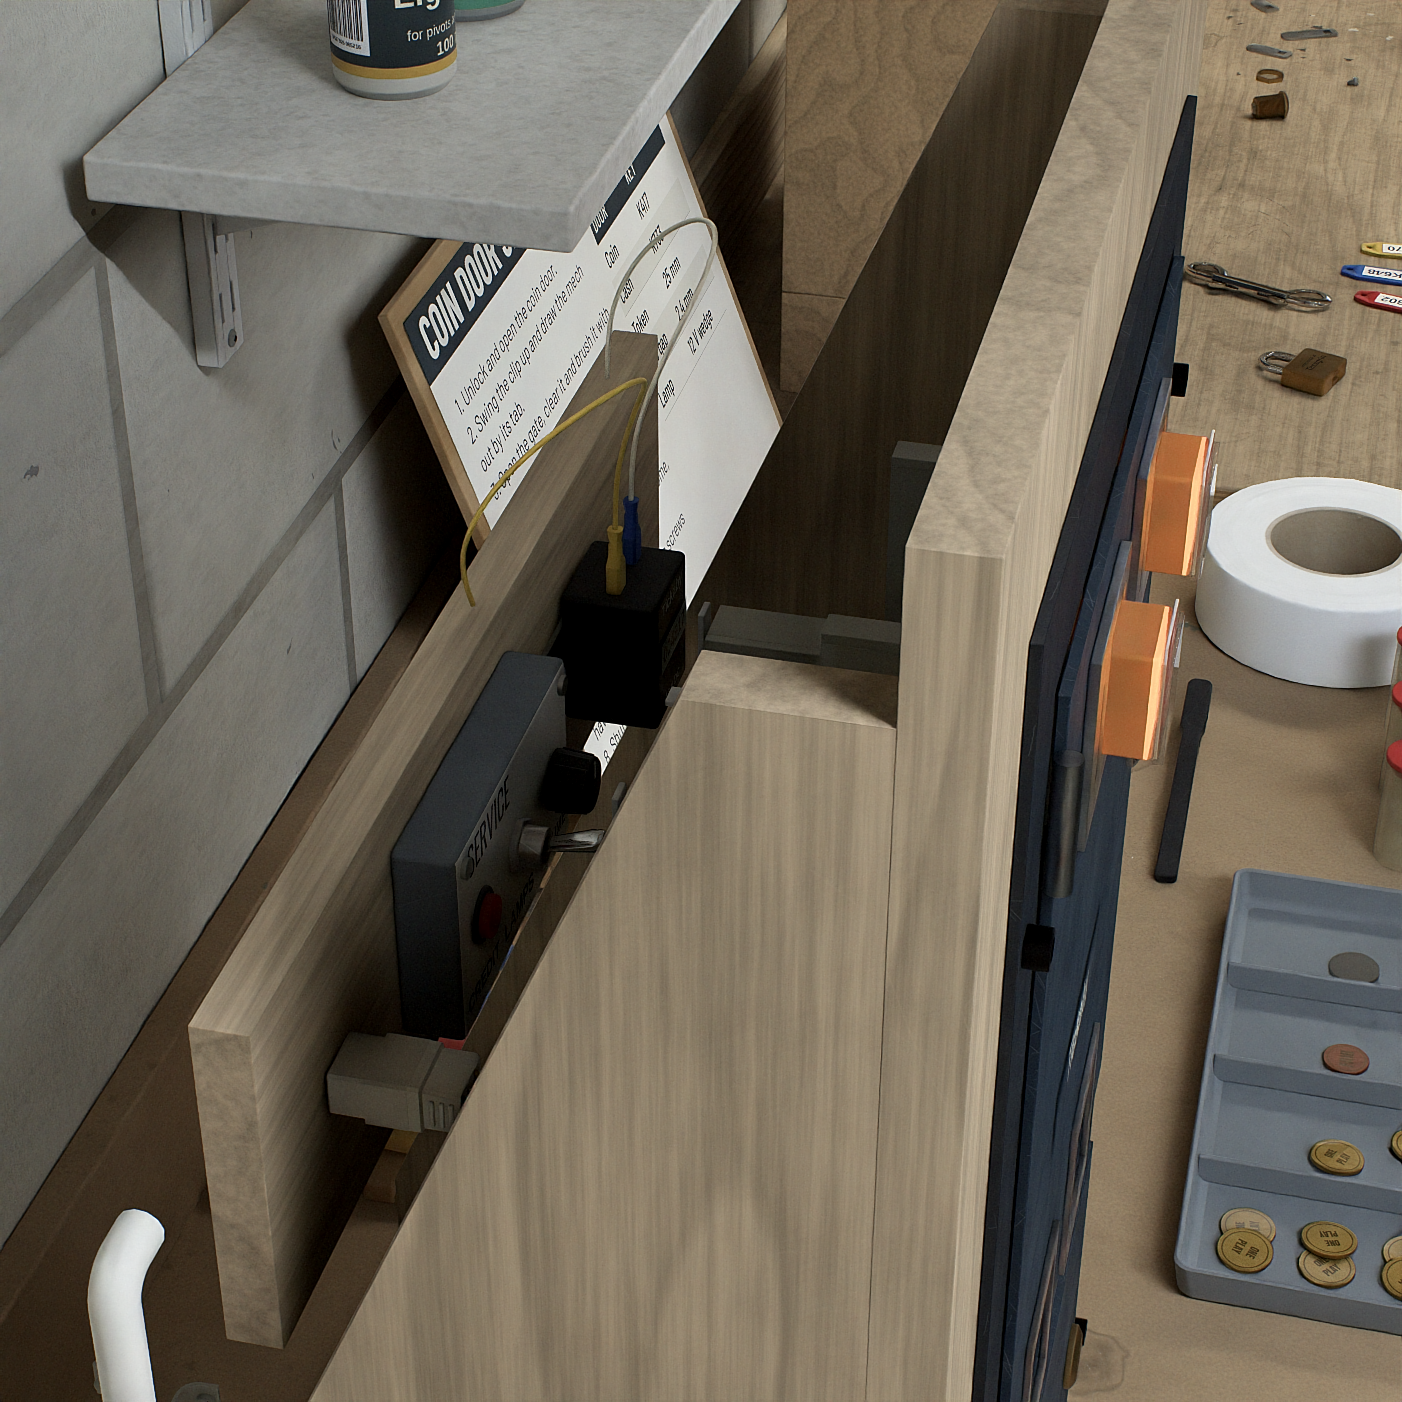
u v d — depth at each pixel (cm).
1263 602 166.6
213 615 129.0
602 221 163.3
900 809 55.0
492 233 103.9
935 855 55.4
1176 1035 142.1
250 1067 65.6
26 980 114.7
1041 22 85.6
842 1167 60.4
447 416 141.3
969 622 52.4
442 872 73.3
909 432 94.2
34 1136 117.6
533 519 84.4
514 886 79.0
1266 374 200.8
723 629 80.6
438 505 159.6
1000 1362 79.2
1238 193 226.4
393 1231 130.6
